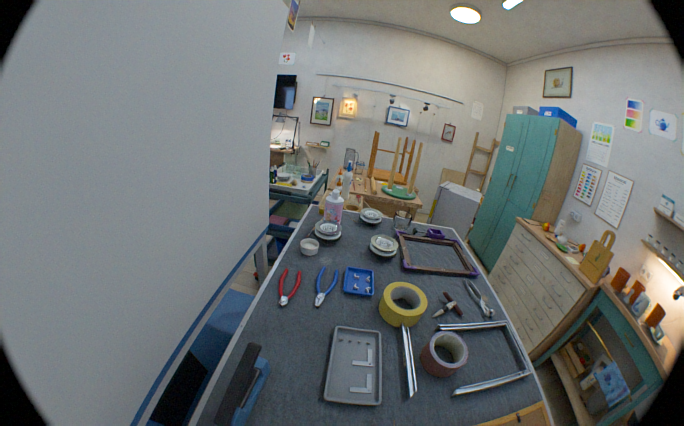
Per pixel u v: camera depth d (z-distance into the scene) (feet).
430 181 10.594
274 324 1.294
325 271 1.932
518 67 6.447
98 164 0.497
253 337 1.152
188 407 1.400
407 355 1.114
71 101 0.253
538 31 3.391
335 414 0.760
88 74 0.287
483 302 1.606
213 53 1.082
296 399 0.817
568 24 1.992
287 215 5.464
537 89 5.458
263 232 2.970
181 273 1.230
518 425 0.451
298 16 7.662
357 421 0.726
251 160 2.191
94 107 0.391
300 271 1.831
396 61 8.392
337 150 10.522
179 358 1.109
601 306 1.537
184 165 1.167
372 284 1.778
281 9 1.699
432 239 2.682
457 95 8.621
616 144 2.066
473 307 1.608
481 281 1.975
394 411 0.785
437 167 10.250
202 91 1.137
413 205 5.036
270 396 0.800
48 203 0.228
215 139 1.462
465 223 5.883
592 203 3.143
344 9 6.739
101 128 0.468
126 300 0.677
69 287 0.305
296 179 5.321
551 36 3.138
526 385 0.740
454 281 1.967
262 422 0.635
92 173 0.469
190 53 0.874
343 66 8.783
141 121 0.712
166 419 0.918
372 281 1.815
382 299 1.531
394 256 2.168
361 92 9.232
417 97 8.991
